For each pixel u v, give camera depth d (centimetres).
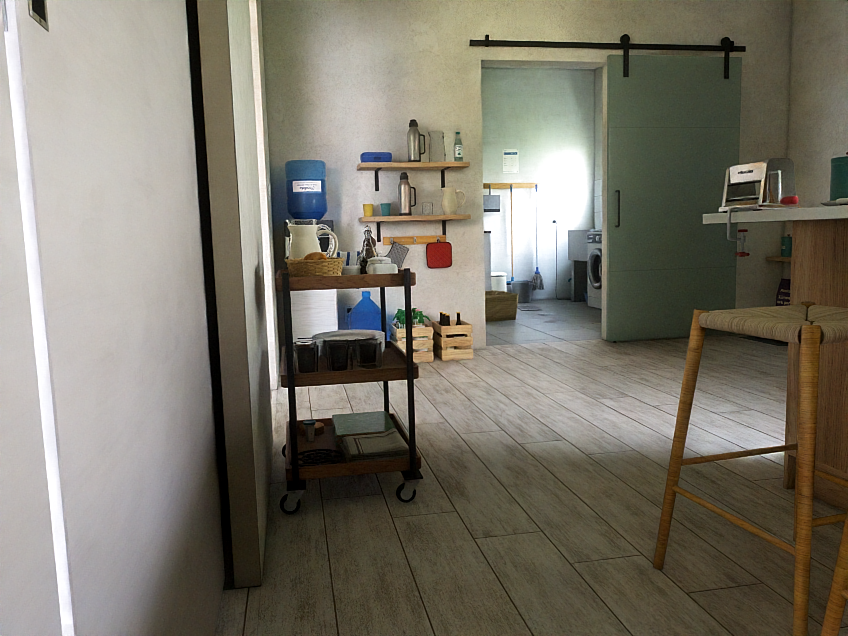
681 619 152.9
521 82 861.6
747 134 539.9
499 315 688.4
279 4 465.8
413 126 477.7
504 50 497.4
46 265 58.7
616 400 351.8
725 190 205.6
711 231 537.5
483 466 257.5
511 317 693.5
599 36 509.2
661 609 157.1
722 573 172.7
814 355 132.7
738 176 200.8
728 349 489.9
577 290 850.0
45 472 56.0
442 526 205.4
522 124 867.8
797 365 218.7
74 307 65.6
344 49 476.8
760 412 321.3
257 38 376.6
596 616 155.0
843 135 492.1
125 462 81.7
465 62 493.2
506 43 493.2
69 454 62.1
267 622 156.5
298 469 214.3
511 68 857.3
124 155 89.1
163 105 120.0
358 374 215.9
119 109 87.7
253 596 168.1
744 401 342.4
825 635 122.8
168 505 106.4
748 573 172.3
